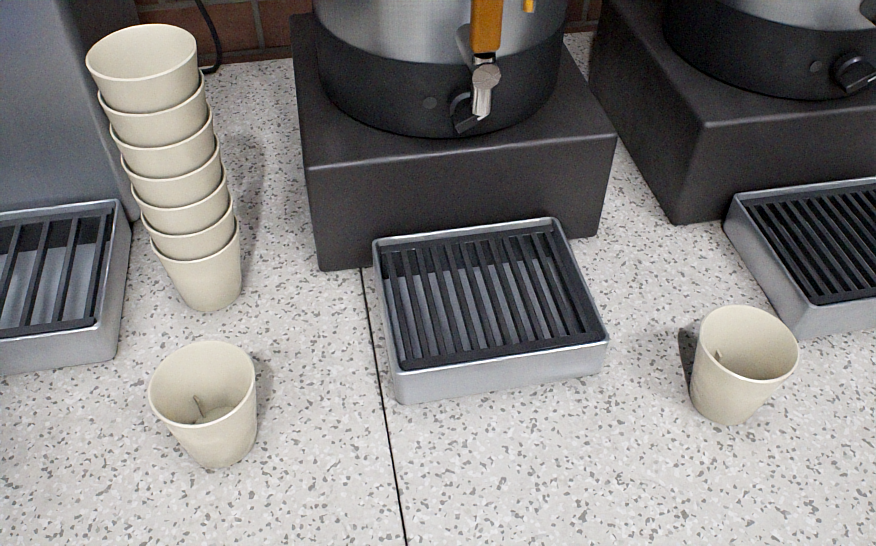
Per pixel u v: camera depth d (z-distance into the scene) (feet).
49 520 1.768
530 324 2.074
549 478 1.876
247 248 2.420
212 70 3.112
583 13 3.450
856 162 2.472
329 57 2.128
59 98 2.100
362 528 1.776
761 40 2.219
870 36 2.168
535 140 2.151
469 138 2.148
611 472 1.890
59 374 2.063
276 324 2.204
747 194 2.431
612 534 1.776
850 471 1.898
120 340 2.151
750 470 1.898
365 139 2.137
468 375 1.968
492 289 2.135
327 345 2.154
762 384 1.795
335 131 2.161
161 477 1.855
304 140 2.132
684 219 2.500
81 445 1.911
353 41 2.000
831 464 1.912
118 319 2.163
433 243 2.260
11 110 2.094
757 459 1.920
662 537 1.772
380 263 2.316
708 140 2.267
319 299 2.274
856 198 2.468
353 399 2.028
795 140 2.341
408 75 1.992
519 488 1.856
